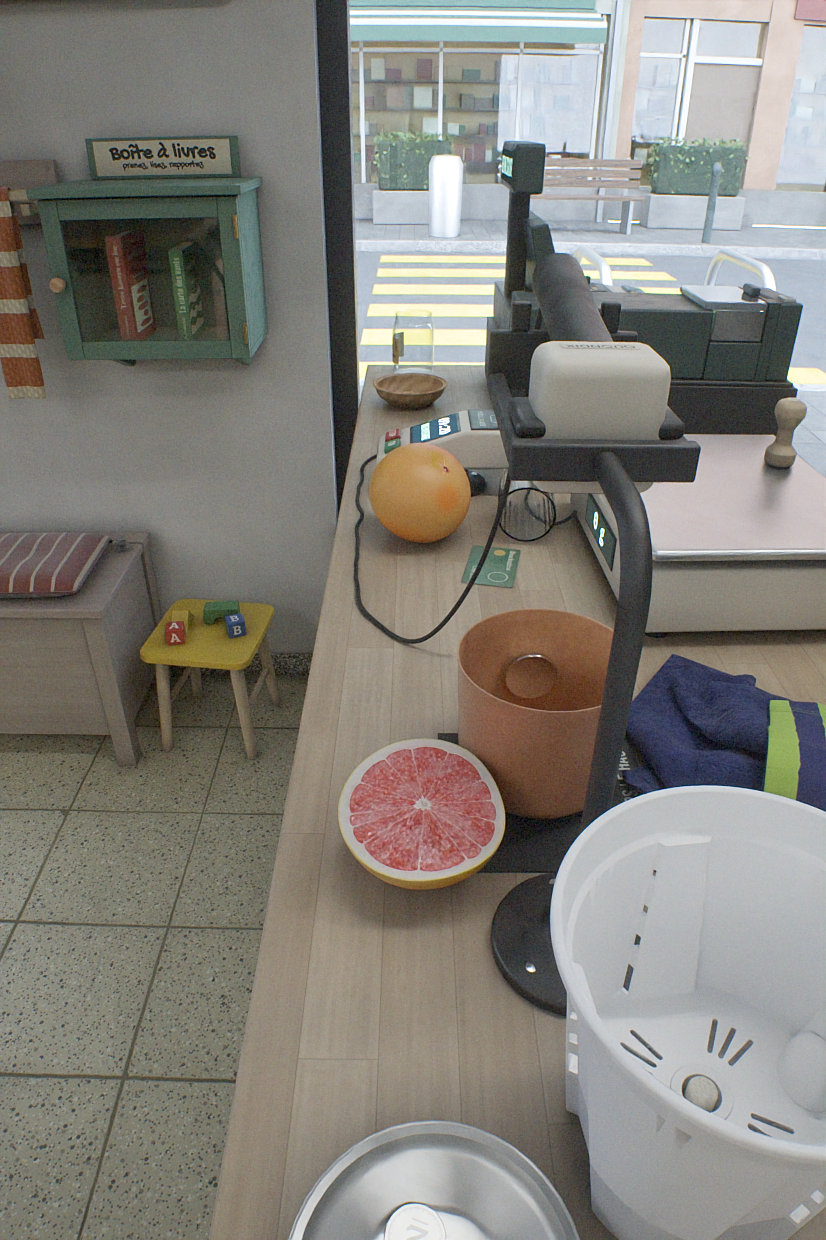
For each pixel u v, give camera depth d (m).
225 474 1.945
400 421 1.275
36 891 1.611
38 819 1.779
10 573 1.709
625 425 0.402
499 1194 0.350
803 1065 0.344
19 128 1.554
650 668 0.712
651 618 0.728
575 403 0.396
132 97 1.529
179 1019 1.383
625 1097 0.274
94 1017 1.382
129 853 1.700
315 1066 0.410
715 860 0.366
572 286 0.478
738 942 0.381
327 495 1.974
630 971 0.446
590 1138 0.319
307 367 1.810
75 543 1.830
